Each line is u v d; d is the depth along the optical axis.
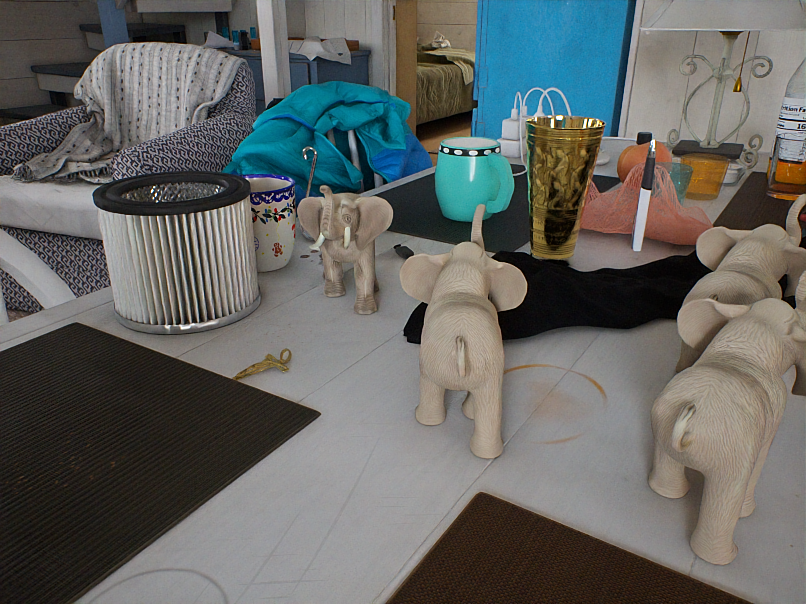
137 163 2.141
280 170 1.032
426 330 0.447
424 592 0.353
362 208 0.643
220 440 0.474
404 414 0.507
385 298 0.705
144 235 0.591
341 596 0.354
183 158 2.275
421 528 0.398
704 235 0.565
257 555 0.380
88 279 2.287
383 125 1.208
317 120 1.089
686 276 0.700
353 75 3.604
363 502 0.419
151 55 2.654
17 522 0.402
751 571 0.371
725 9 1.117
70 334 0.624
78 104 4.287
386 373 0.563
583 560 0.373
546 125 0.783
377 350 0.600
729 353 0.395
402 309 0.680
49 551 0.381
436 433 0.485
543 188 0.746
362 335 0.627
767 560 0.378
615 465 0.453
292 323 0.650
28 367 0.569
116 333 0.631
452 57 5.690
